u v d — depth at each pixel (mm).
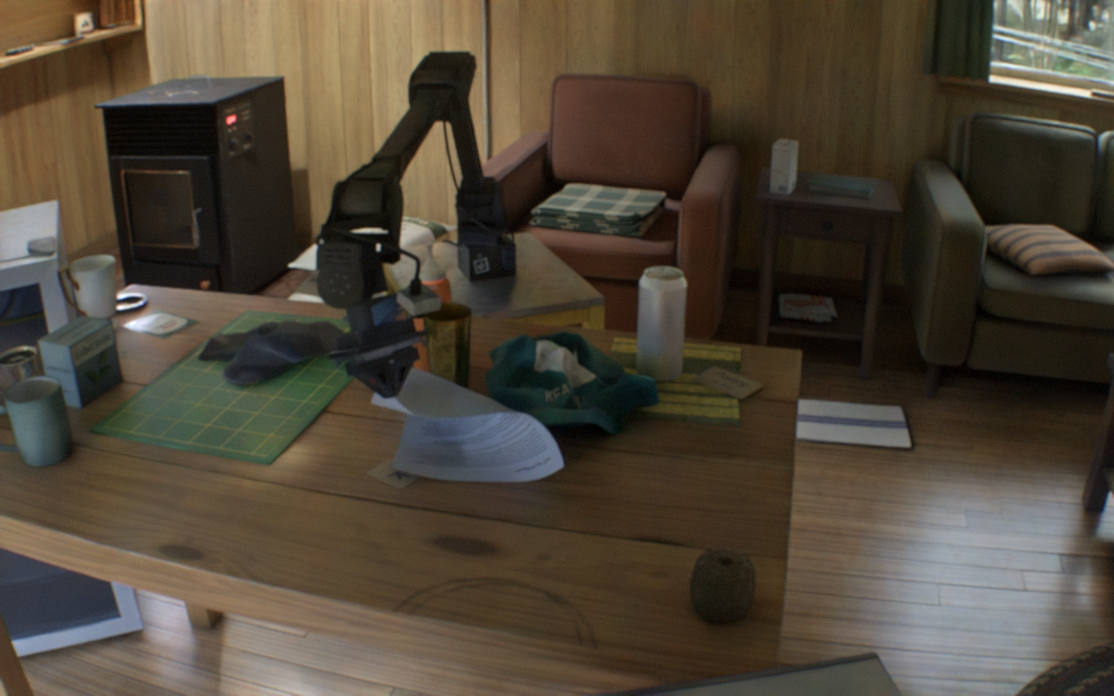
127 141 3443
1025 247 2764
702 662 874
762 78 3500
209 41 3968
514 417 1206
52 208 1887
